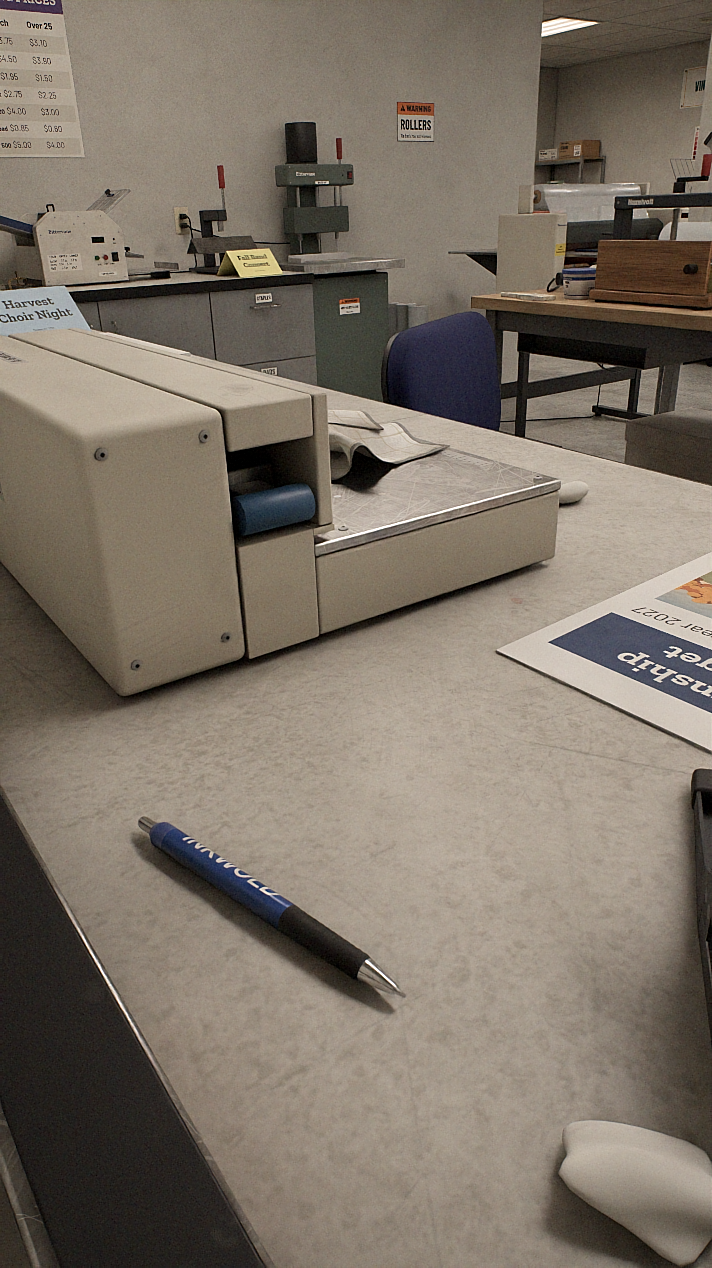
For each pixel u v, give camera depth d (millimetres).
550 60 10602
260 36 3906
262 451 518
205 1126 246
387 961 298
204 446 427
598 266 2208
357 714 444
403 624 539
